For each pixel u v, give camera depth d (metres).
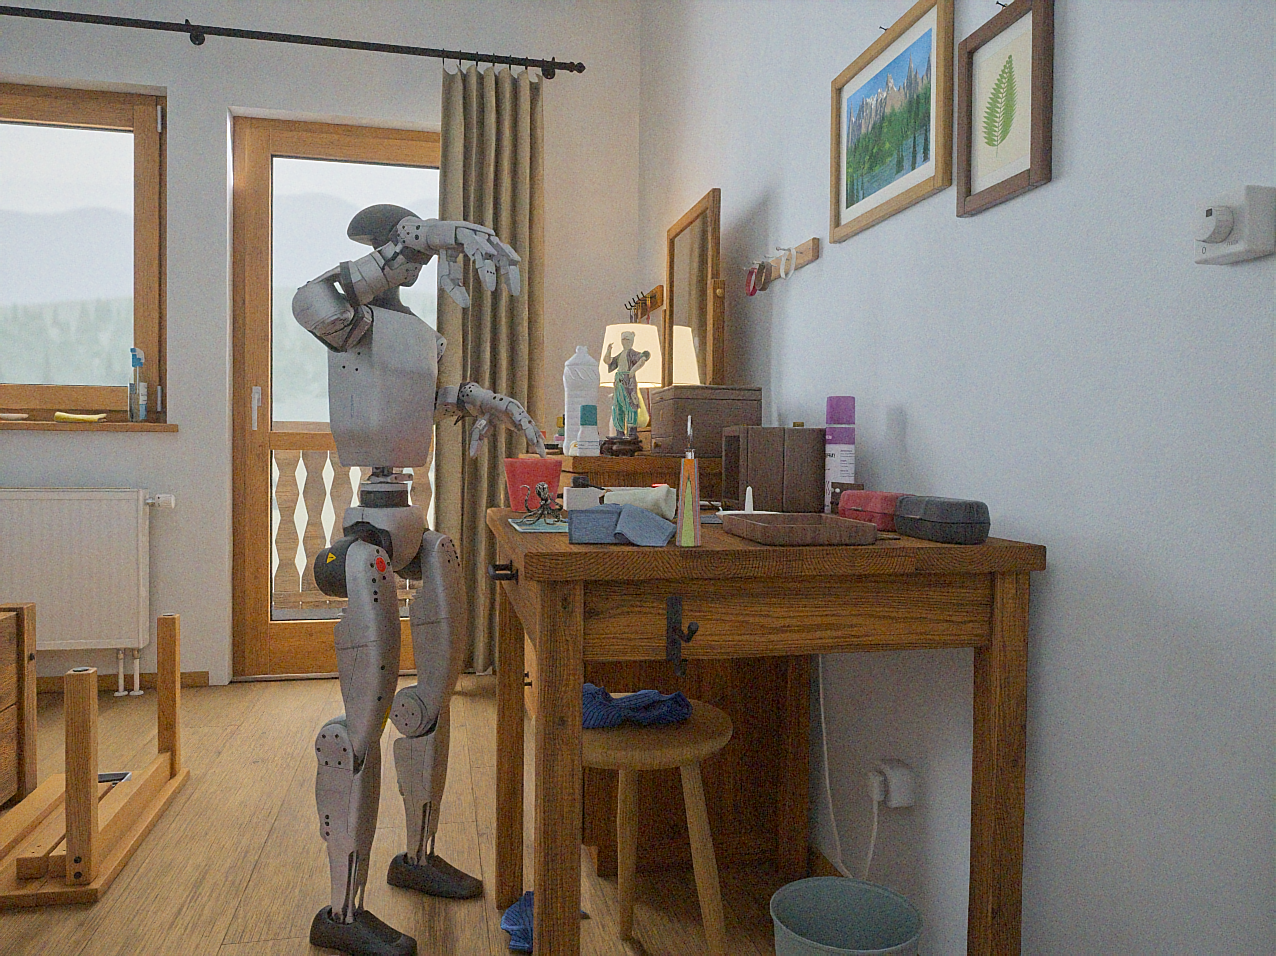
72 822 1.755
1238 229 0.870
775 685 1.946
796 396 2.036
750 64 2.348
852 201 1.747
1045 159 1.187
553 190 3.577
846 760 1.778
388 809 2.224
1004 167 1.278
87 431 3.241
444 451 3.349
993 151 1.303
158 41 3.257
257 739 2.742
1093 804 1.110
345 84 3.398
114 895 1.779
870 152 1.674
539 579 1.028
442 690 1.791
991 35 1.294
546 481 1.665
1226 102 0.927
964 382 1.388
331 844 1.592
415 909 1.743
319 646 3.505
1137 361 1.044
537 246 3.399
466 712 3.052
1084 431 1.130
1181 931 0.976
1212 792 0.939
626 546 1.097
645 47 3.541
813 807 1.931
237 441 3.444
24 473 3.201
